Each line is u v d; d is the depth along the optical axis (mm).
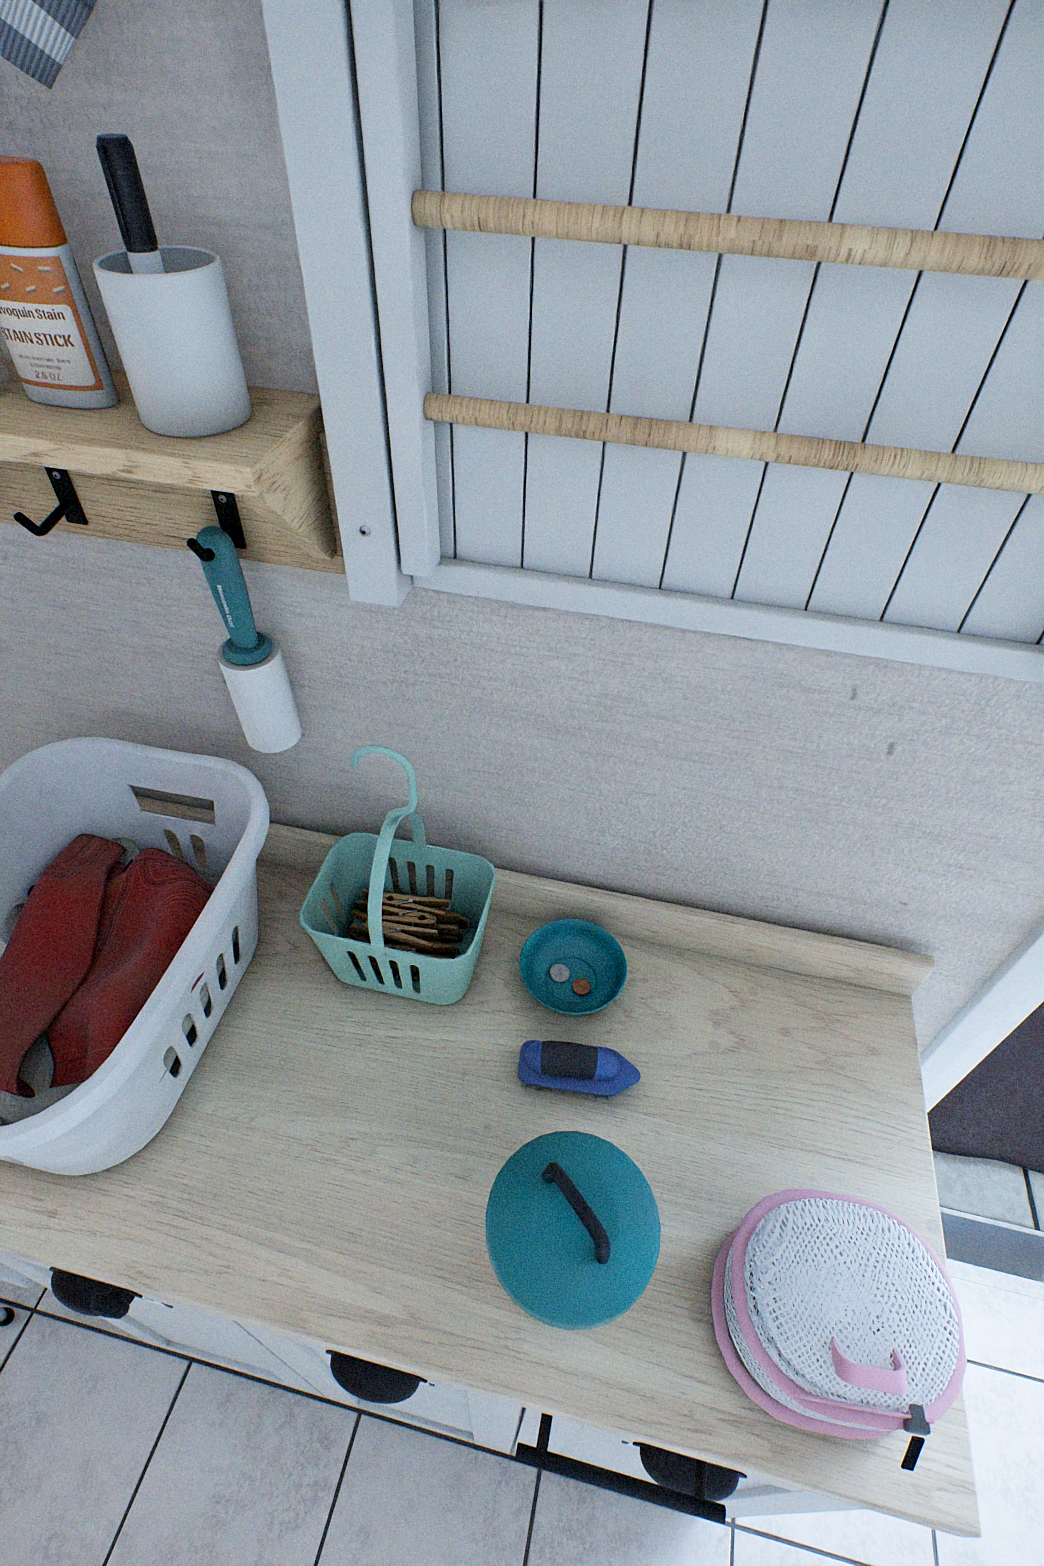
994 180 376
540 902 850
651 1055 766
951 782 644
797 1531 1188
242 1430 1252
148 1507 1187
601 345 466
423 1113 721
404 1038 771
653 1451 706
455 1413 1001
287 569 645
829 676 600
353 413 487
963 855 698
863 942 793
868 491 490
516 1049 766
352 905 851
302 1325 606
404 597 592
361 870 837
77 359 480
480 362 489
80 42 426
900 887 745
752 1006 806
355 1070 747
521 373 488
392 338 452
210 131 442
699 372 472
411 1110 723
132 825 836
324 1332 603
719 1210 671
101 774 795
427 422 496
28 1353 1314
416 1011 791
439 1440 1250
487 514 560
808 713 628
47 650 783
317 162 398
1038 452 454
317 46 366
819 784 678
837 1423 536
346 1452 1238
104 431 481
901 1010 807
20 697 847
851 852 727
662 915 817
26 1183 671
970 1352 1350
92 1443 1236
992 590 516
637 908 818
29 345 478
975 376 434
